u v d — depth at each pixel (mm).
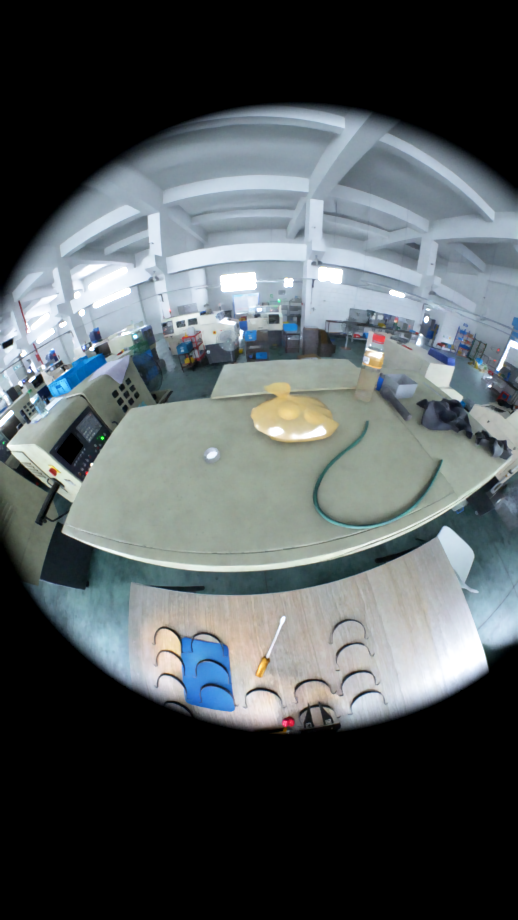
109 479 290
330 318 6534
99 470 301
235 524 272
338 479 356
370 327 6433
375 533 261
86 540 159
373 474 365
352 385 643
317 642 335
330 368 759
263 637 347
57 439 427
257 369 729
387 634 323
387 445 434
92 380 749
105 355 4106
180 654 205
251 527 271
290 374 694
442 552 574
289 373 701
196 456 386
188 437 433
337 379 676
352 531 268
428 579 485
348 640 331
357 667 220
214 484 333
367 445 434
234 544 243
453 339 7791
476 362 6437
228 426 475
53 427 415
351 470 374
